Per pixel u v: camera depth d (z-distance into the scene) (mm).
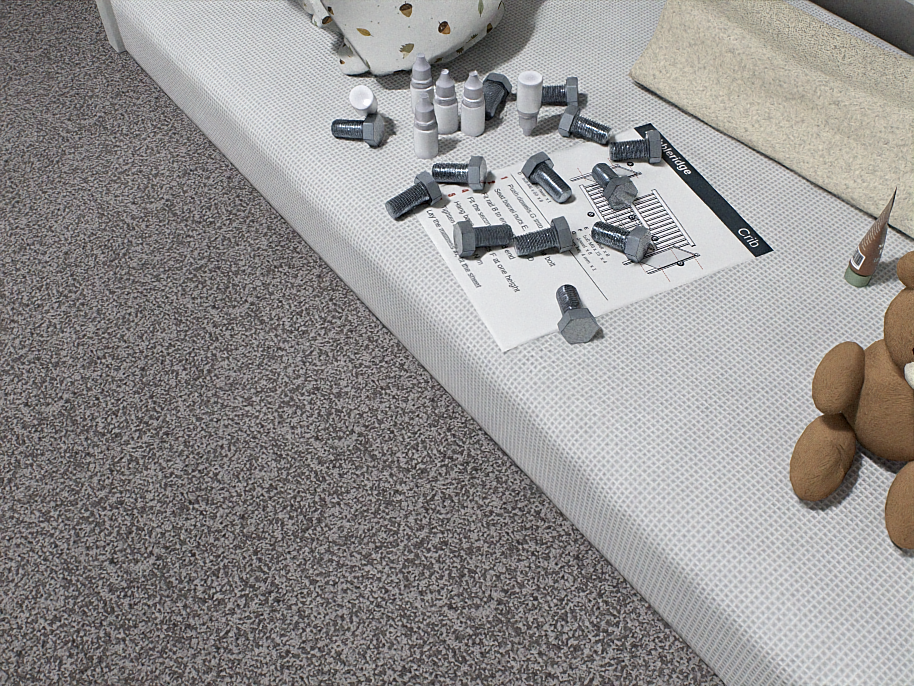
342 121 914
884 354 619
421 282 806
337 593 748
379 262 837
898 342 573
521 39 1043
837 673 577
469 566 763
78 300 961
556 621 732
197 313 948
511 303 779
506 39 1043
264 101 970
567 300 753
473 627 729
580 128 909
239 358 909
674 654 713
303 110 958
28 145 1134
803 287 790
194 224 1036
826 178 863
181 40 1058
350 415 864
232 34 1056
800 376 727
